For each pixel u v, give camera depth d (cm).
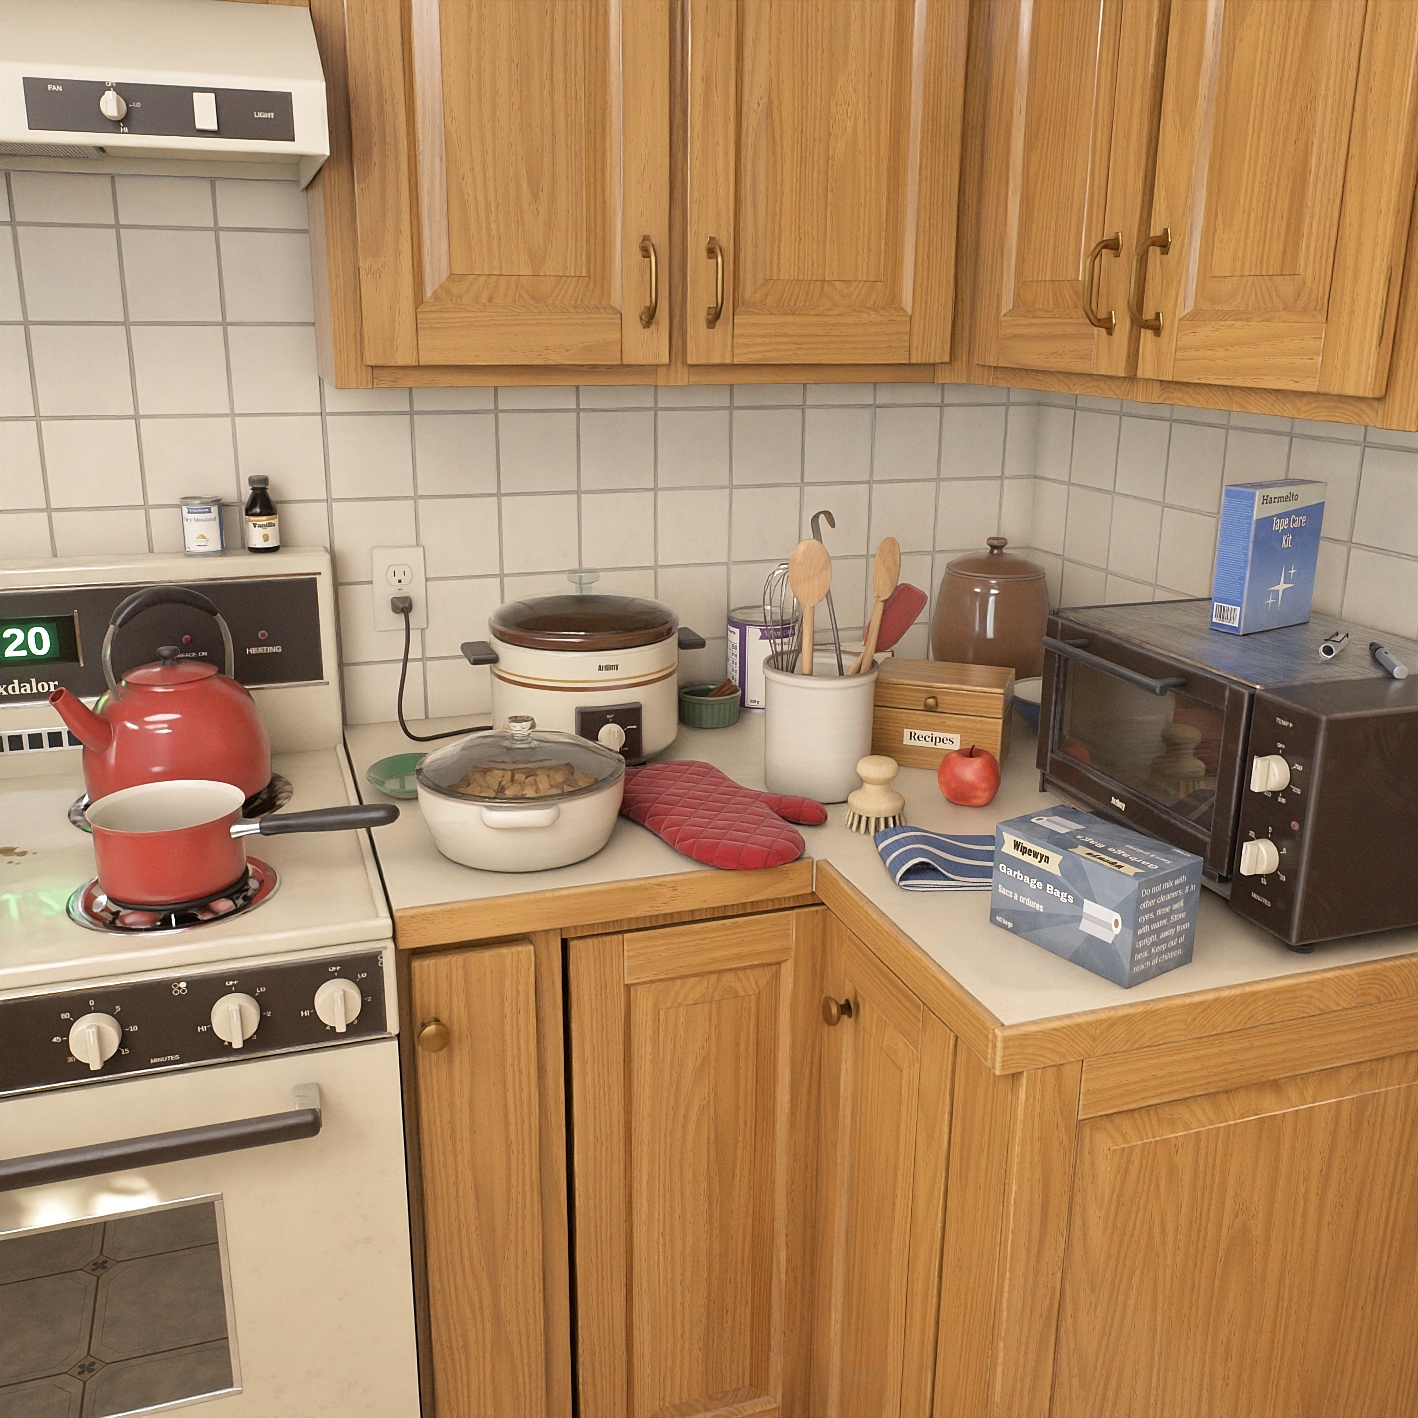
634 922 140.8
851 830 150.8
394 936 131.3
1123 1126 117.1
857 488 201.9
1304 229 113.1
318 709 177.3
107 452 167.8
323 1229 133.1
